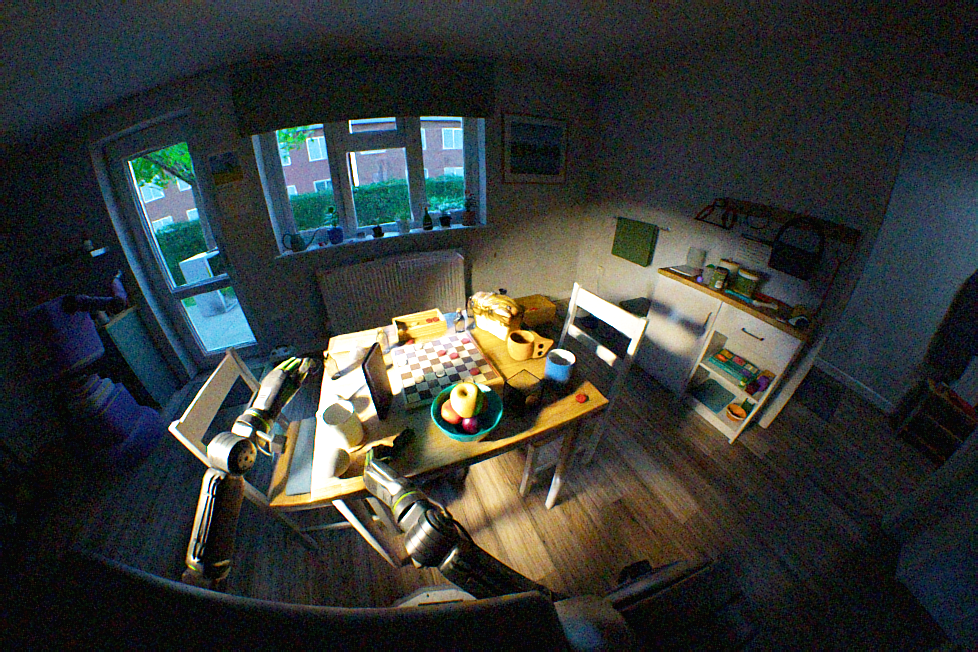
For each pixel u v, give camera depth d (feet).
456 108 5.467
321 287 6.288
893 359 3.225
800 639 1.235
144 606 0.169
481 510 3.632
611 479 3.868
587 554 2.946
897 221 2.674
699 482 3.526
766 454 3.628
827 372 5.085
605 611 0.303
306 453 2.820
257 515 3.333
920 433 2.254
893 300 3.130
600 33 3.739
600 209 7.684
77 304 2.640
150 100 3.032
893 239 2.877
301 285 6.443
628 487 3.702
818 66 1.753
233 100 3.721
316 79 4.162
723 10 2.086
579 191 7.953
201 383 6.060
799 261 2.935
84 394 2.908
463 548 1.028
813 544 2.092
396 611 0.249
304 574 2.717
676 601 0.269
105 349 3.853
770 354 3.174
